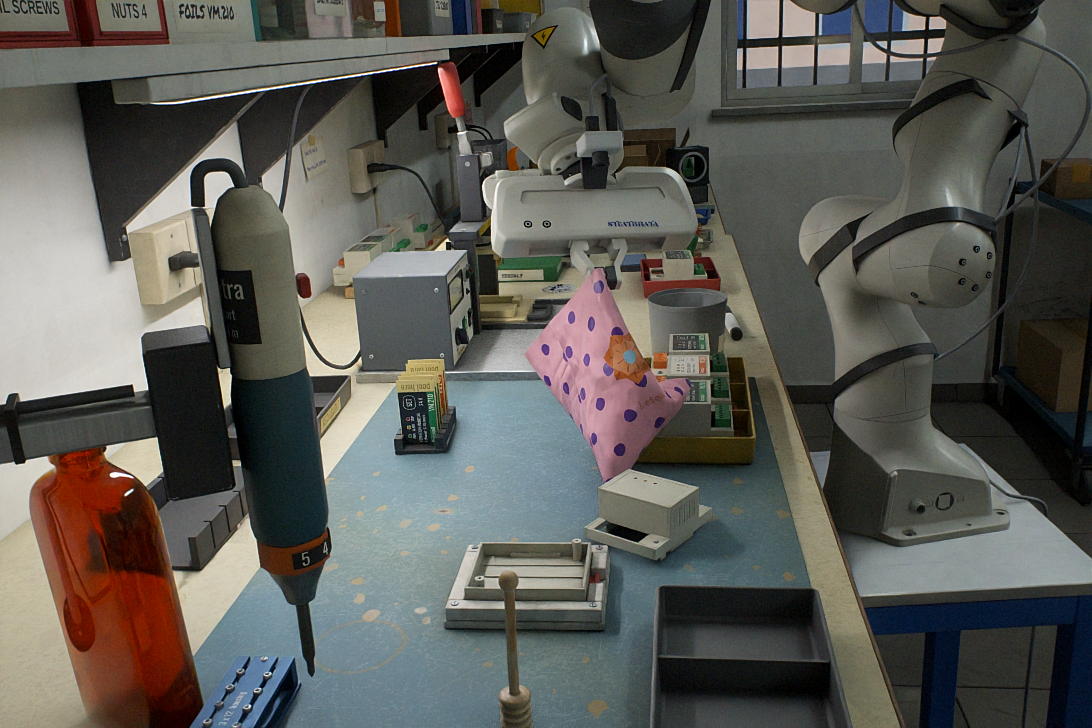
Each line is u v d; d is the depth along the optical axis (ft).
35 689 2.326
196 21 2.795
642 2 3.082
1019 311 11.521
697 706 2.119
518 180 3.223
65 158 3.425
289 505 1.496
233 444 3.526
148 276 3.856
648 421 3.075
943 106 3.682
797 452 3.390
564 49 3.389
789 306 11.758
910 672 7.057
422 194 8.458
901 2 3.920
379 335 4.240
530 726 2.087
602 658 2.318
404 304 4.187
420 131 8.423
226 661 2.380
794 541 2.797
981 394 11.843
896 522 3.961
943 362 11.788
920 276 3.520
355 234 6.606
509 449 3.514
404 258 4.470
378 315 4.213
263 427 1.455
